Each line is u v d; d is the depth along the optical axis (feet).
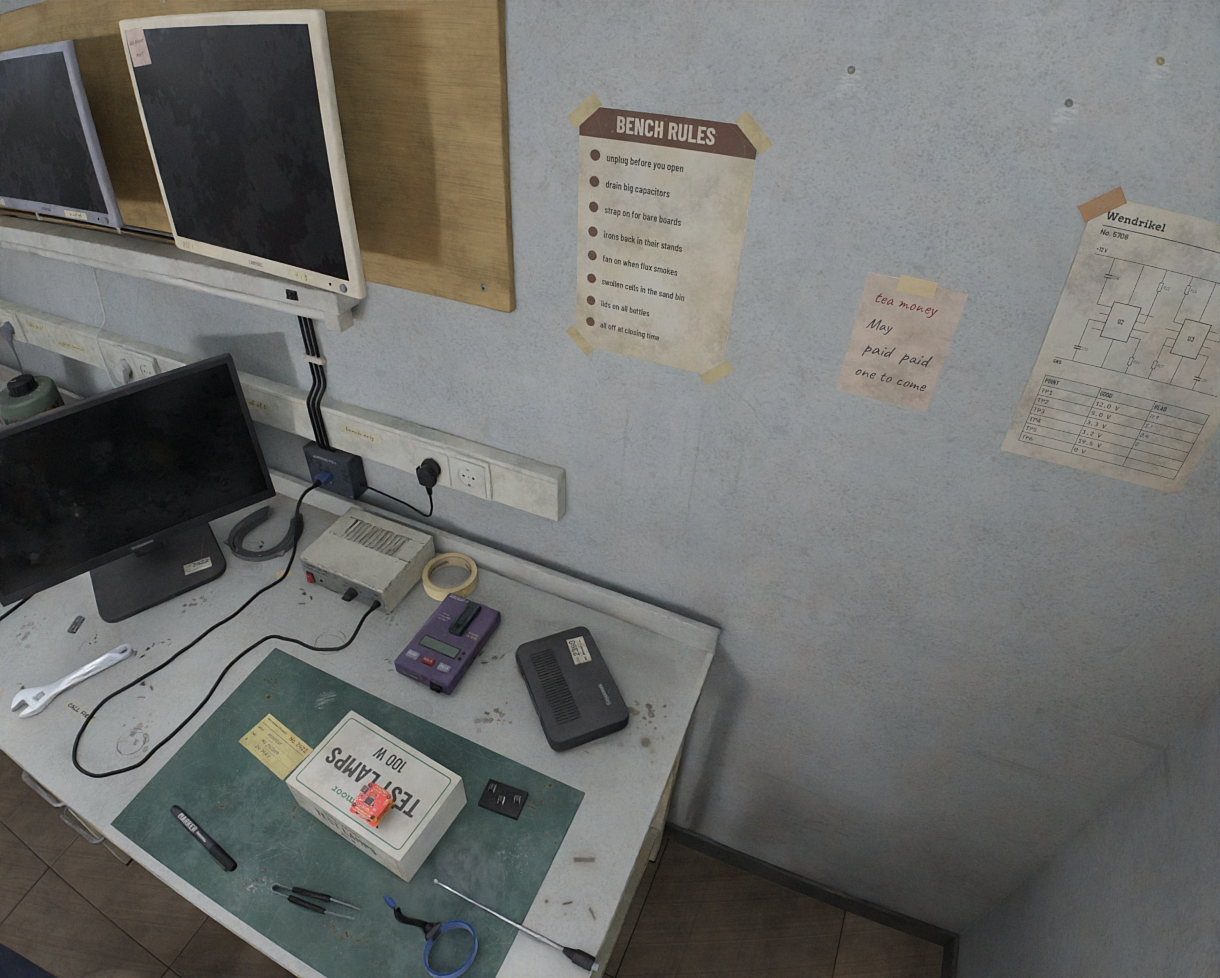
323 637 3.754
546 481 3.544
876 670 3.483
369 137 2.855
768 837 4.867
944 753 3.623
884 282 2.388
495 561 4.098
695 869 5.249
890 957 4.715
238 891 2.680
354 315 3.586
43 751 3.093
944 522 2.838
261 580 4.063
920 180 2.157
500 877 2.800
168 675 3.503
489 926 2.644
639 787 3.144
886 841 4.312
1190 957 2.146
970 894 4.289
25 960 3.206
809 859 4.821
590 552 3.882
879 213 2.271
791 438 2.921
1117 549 2.561
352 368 3.830
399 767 2.932
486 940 2.602
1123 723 3.006
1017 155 1.989
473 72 2.507
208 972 4.462
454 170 2.785
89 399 3.216
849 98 2.106
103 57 3.186
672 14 2.172
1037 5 1.736
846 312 2.517
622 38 2.281
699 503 3.340
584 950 2.593
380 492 4.262
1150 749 3.018
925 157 2.110
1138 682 2.848
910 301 2.386
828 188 2.296
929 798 3.890
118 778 3.029
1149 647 2.730
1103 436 2.343
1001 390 2.429
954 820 3.913
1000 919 4.090
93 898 4.759
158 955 4.506
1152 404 2.203
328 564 3.881
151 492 3.665
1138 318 2.078
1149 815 2.906
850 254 2.391
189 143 2.657
